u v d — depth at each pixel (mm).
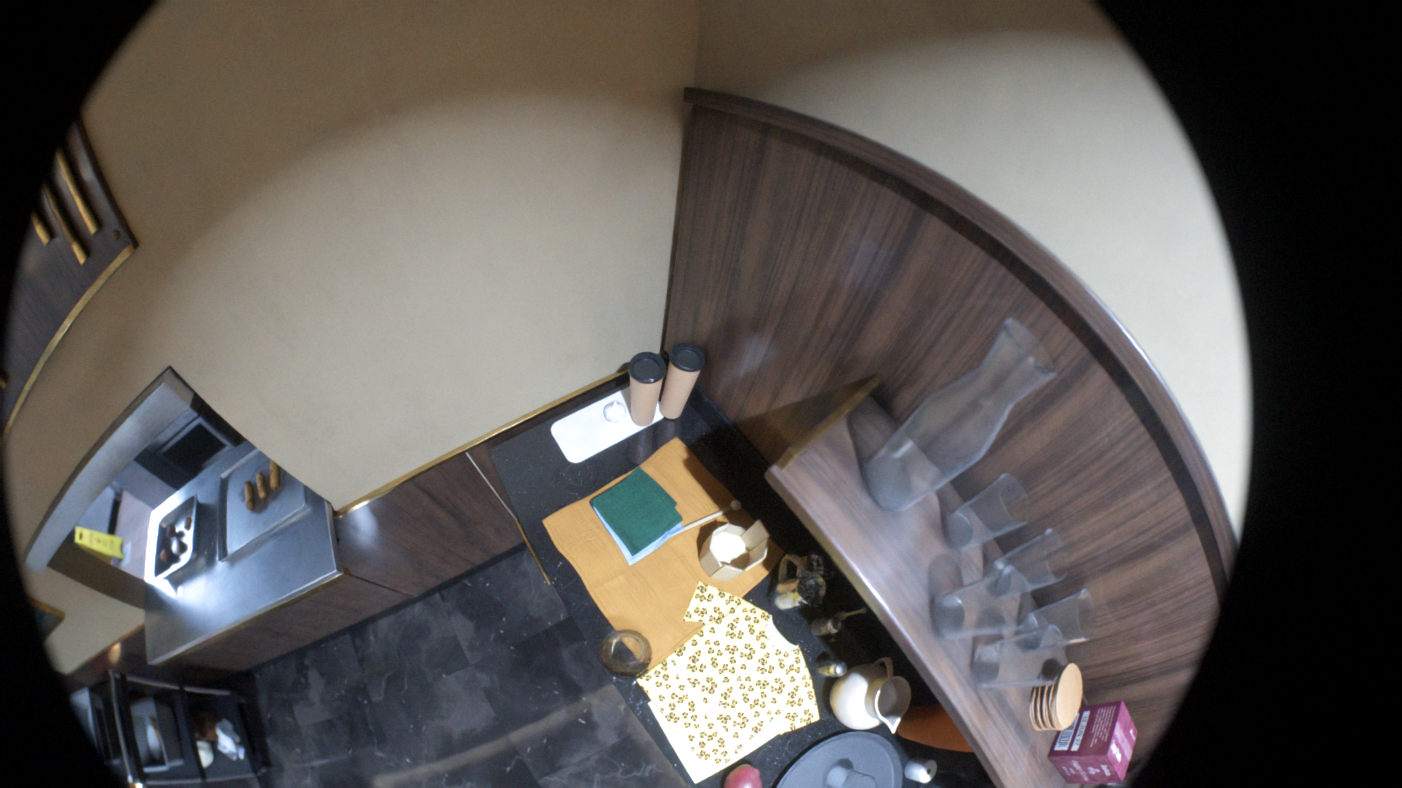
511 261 594
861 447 418
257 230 282
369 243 417
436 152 380
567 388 954
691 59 433
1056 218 156
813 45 276
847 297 439
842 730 482
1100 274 131
